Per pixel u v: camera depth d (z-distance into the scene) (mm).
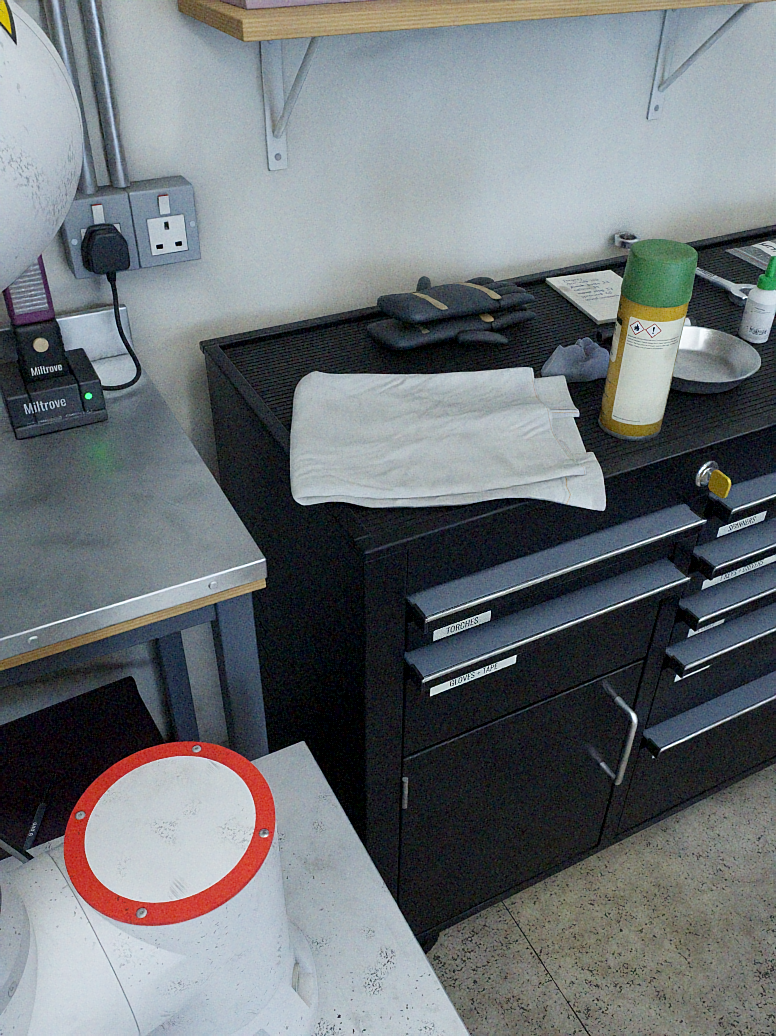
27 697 1350
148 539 809
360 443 917
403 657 889
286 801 766
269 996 562
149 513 840
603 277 1284
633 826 1386
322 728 1098
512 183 1250
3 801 1103
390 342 1077
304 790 775
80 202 964
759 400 1018
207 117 1017
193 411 1215
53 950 454
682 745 1227
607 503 906
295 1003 591
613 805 1303
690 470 941
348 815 1100
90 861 486
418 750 1003
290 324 1146
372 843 1052
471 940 1401
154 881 477
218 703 1549
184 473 893
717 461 954
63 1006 447
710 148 1380
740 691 1289
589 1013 1315
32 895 473
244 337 1116
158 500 857
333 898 696
